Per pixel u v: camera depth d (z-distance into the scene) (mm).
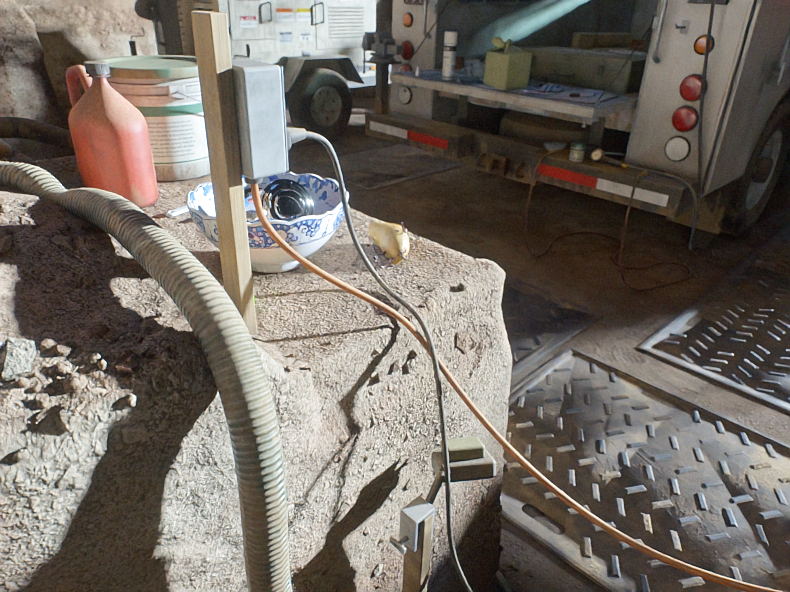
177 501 594
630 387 2123
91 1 5490
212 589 675
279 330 775
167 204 1194
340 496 801
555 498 1646
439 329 886
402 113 3701
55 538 513
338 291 879
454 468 855
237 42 4579
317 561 812
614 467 1761
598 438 1874
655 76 2578
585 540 1518
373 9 5382
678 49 2478
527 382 2130
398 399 833
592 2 4368
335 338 762
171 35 4617
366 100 7316
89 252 680
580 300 2722
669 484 1707
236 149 649
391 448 860
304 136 724
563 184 2821
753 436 1907
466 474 860
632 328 2510
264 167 662
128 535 567
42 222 692
